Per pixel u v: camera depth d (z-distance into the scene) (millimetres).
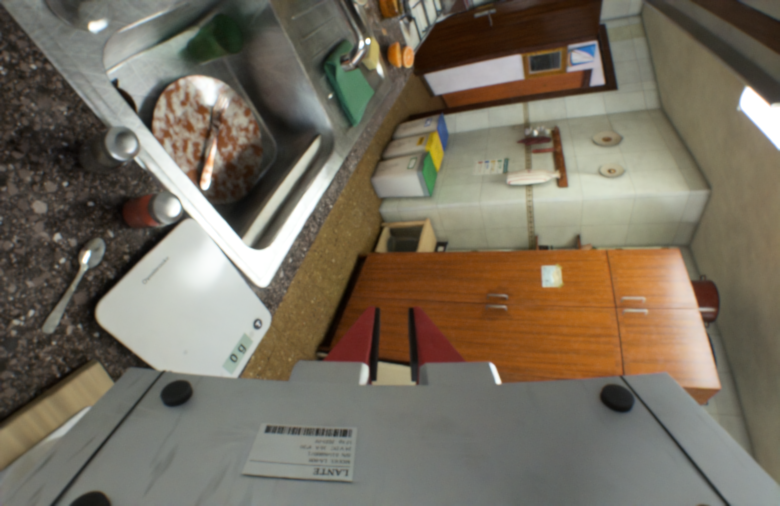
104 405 54
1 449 217
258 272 522
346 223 2413
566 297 1661
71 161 289
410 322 119
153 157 367
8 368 238
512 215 2465
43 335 265
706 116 1728
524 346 1578
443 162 3018
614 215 2149
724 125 1541
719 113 1578
